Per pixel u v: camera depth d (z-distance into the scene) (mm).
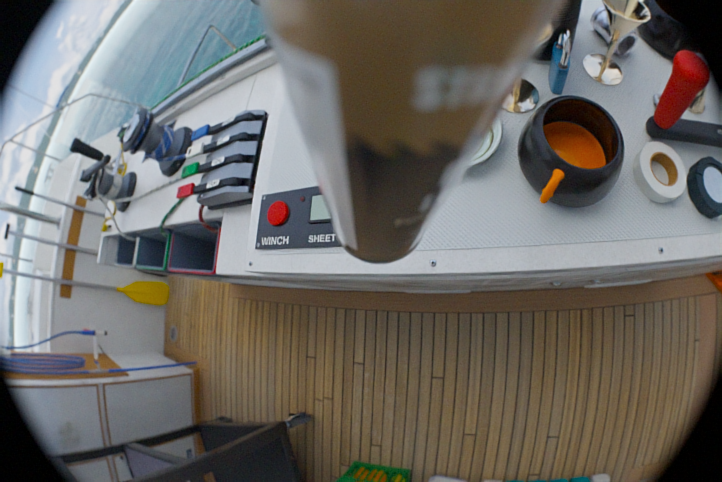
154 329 1679
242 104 578
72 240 1157
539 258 246
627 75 227
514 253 257
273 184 407
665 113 163
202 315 1595
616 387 693
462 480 809
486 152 274
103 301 1335
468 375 952
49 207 1442
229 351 1441
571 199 216
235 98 600
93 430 766
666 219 188
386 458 979
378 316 1153
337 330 1211
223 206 495
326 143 57
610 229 217
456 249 283
